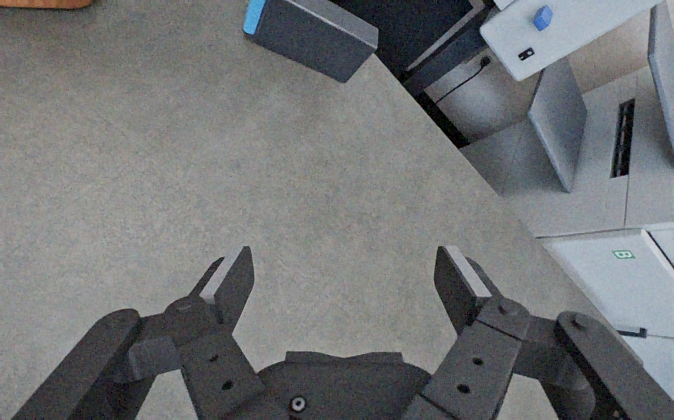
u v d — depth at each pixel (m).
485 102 1.334
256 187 0.321
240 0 0.356
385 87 0.445
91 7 0.279
